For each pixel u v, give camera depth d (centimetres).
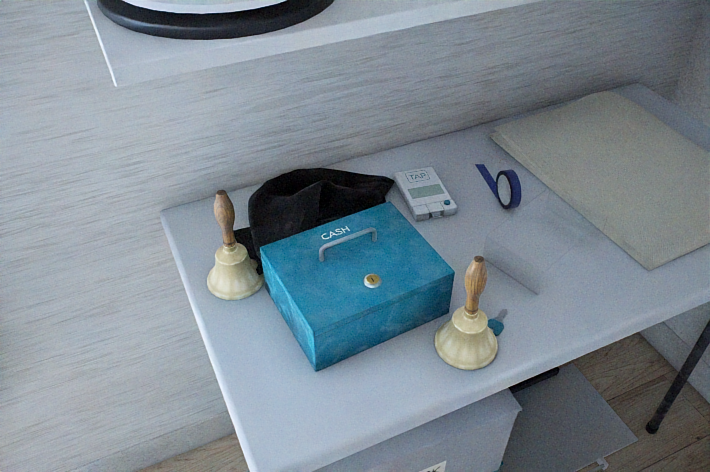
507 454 151.5
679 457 151.9
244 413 76.1
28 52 82.4
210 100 97.8
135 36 62.7
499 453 121.2
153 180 102.3
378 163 113.2
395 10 67.6
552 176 109.4
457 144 117.7
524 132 116.6
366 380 79.6
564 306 88.8
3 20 78.8
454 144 117.7
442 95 117.4
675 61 140.3
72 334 115.2
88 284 109.7
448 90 117.2
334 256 84.1
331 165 112.6
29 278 103.9
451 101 119.3
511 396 113.5
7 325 107.8
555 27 118.8
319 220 101.4
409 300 81.0
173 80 93.2
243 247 89.2
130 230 106.5
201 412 146.3
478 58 115.5
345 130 112.8
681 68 142.8
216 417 149.1
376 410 76.5
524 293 90.6
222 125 101.4
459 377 80.0
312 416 75.8
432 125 121.0
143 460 146.8
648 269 94.1
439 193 104.4
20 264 101.5
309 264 83.0
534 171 111.1
